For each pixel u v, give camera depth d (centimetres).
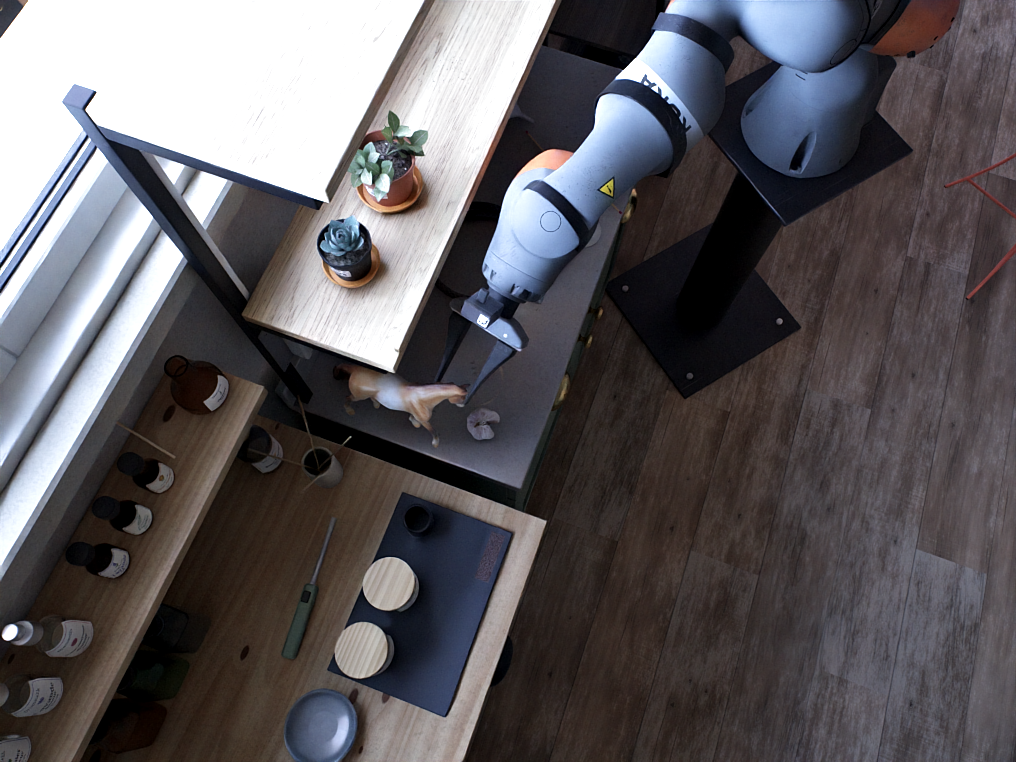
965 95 276.1
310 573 130.0
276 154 65.5
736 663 211.2
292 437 137.8
